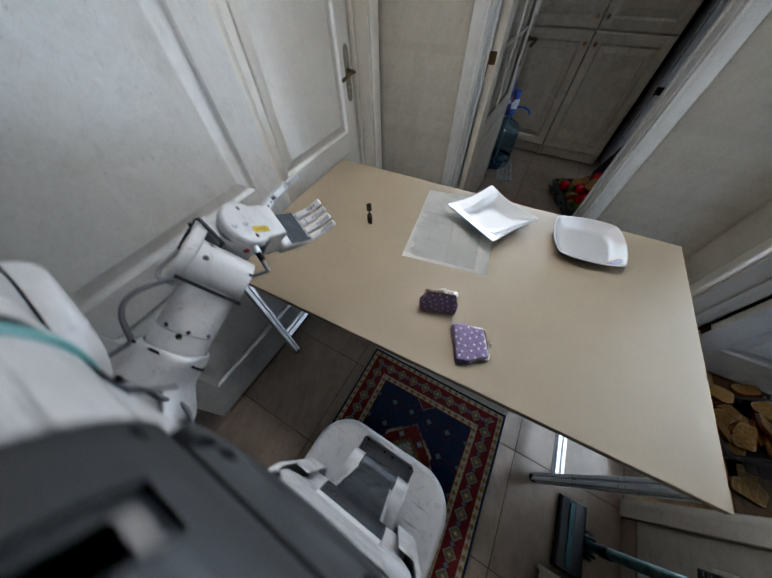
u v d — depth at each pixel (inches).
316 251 36.47
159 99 25.12
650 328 28.39
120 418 3.10
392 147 68.10
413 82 54.60
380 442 36.60
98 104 21.86
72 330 5.98
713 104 37.66
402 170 71.76
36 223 21.46
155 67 24.00
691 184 45.04
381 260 35.17
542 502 44.02
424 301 29.04
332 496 15.68
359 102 59.16
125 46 21.91
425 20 46.44
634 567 31.70
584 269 33.39
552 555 39.92
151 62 23.65
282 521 3.21
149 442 3.01
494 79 53.95
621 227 55.35
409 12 46.72
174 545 2.13
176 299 13.75
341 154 62.66
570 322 29.06
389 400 53.81
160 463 2.80
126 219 26.53
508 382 25.44
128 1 21.11
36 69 18.66
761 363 48.92
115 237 26.32
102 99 21.95
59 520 2.00
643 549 37.58
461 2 42.61
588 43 80.47
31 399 2.88
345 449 36.21
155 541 2.35
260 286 33.11
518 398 24.57
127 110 23.51
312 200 43.37
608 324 28.80
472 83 49.35
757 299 42.90
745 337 46.59
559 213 87.18
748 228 43.41
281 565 2.50
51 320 5.74
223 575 2.10
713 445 22.01
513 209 38.56
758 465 39.68
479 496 44.44
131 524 2.42
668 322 28.75
